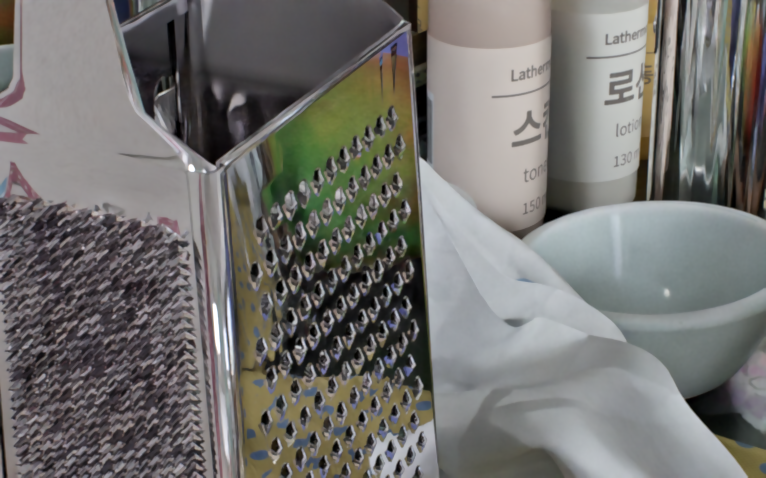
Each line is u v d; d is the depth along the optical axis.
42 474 0.326
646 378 0.499
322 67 0.357
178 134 0.374
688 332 0.530
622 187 0.710
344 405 0.340
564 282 0.535
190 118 0.375
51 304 0.307
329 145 0.316
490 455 0.453
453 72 0.631
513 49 0.623
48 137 0.290
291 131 0.300
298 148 0.304
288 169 0.302
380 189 0.341
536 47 0.629
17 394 0.318
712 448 0.497
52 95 0.286
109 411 0.308
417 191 0.359
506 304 0.511
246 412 0.301
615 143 0.698
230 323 0.290
